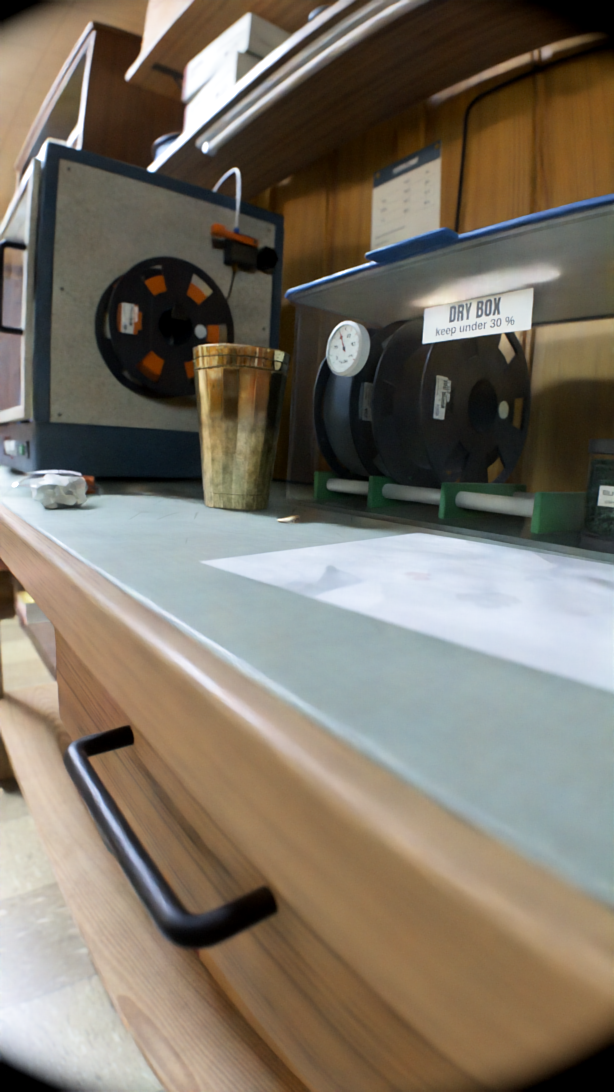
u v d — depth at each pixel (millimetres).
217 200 820
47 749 990
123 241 745
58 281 702
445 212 761
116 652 184
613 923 61
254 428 503
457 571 279
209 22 936
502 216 687
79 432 757
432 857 76
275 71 697
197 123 857
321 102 770
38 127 1622
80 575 230
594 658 158
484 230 374
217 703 126
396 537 389
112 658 188
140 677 166
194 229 808
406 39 608
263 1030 473
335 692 130
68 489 459
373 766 99
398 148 819
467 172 723
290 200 1055
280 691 131
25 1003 658
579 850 76
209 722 129
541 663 153
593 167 580
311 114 804
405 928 79
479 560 314
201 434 521
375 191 866
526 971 62
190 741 139
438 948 74
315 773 98
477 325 397
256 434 506
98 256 728
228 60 779
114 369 759
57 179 671
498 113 670
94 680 320
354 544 348
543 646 168
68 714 387
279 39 784
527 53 617
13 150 2309
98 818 203
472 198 721
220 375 487
